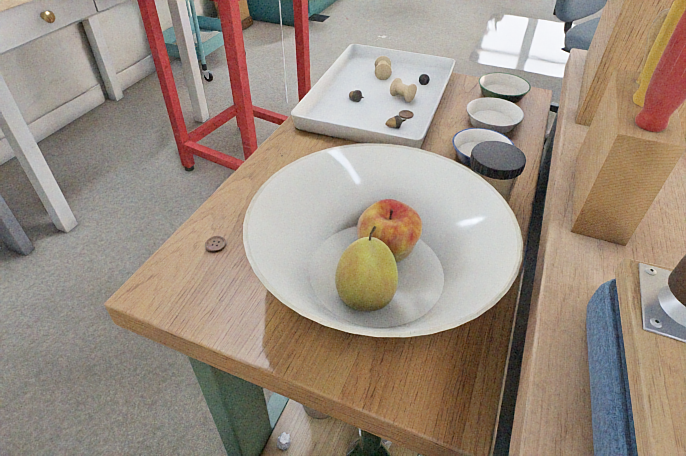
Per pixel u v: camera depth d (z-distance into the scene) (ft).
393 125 2.378
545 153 2.657
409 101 2.602
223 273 1.680
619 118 1.286
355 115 2.495
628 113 1.307
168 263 1.713
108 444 3.568
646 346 0.907
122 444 3.569
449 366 1.414
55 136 6.767
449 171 1.726
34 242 5.166
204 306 1.571
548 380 1.100
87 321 4.400
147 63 8.165
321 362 1.420
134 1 7.577
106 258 4.999
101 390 3.892
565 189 1.639
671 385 0.847
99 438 3.601
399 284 1.621
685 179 1.690
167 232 5.304
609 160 1.282
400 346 1.464
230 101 7.584
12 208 5.585
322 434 2.934
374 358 1.432
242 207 1.950
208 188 5.904
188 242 1.795
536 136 2.382
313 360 1.425
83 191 5.836
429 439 1.257
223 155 5.663
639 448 0.804
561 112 2.117
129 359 4.108
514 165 1.780
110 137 6.759
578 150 1.822
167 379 3.972
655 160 1.233
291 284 1.455
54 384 3.926
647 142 1.213
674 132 1.235
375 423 1.323
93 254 5.040
